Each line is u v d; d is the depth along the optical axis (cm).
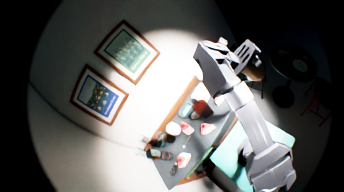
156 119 81.2
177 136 71.1
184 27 68.6
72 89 34.7
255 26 164.6
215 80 16.1
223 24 94.1
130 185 35.6
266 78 115.5
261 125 11.1
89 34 31.5
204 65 17.4
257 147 10.8
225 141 53.8
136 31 48.5
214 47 16.2
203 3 68.1
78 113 40.5
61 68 24.8
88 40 32.8
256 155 10.5
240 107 13.4
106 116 54.3
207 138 54.4
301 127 45.2
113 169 38.3
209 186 74.5
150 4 45.7
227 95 14.5
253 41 169.4
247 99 12.7
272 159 8.3
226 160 46.0
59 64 22.6
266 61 125.4
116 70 50.3
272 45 122.7
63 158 13.9
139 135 75.6
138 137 75.5
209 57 15.5
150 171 60.1
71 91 34.4
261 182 7.9
